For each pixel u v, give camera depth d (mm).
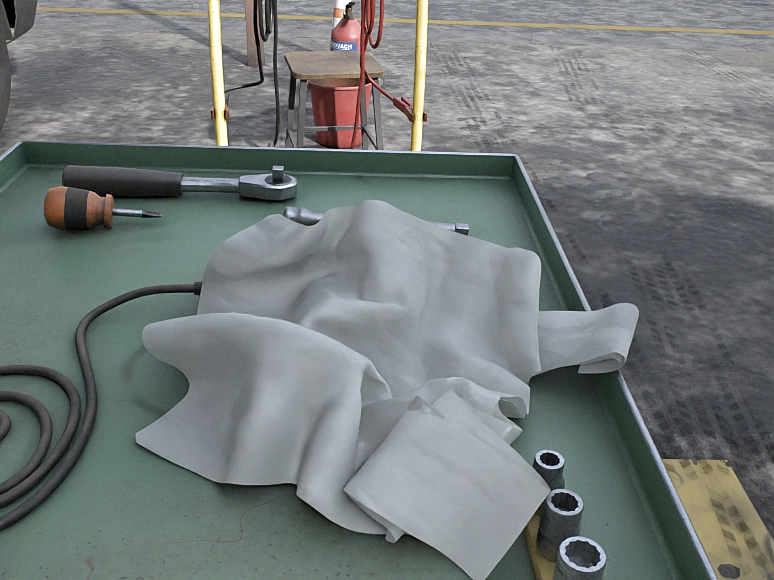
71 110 3395
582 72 4302
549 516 335
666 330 1999
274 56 1780
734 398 1759
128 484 384
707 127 3509
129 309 525
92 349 483
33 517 364
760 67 4554
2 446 405
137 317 517
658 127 3465
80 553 346
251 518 368
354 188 722
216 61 1674
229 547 352
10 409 431
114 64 4097
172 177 679
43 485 375
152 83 3809
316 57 2634
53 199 602
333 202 693
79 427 420
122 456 401
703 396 1761
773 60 4720
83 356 467
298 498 380
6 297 533
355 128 1837
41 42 4463
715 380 1815
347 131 3060
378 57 4436
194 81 3861
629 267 2298
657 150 3215
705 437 1637
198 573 339
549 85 4036
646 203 2720
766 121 3620
